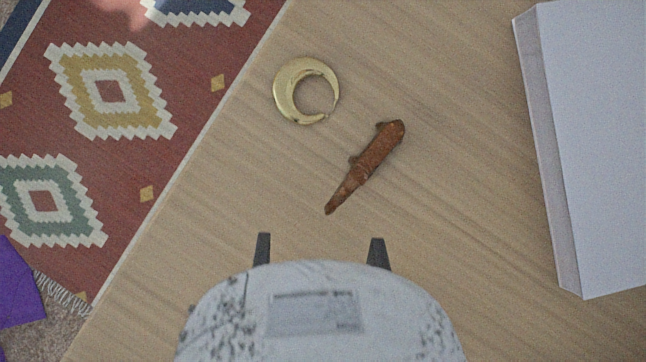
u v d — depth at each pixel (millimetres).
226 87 1047
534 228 274
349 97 267
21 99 1048
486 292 278
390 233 274
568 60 239
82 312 1102
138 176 1066
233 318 88
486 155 270
